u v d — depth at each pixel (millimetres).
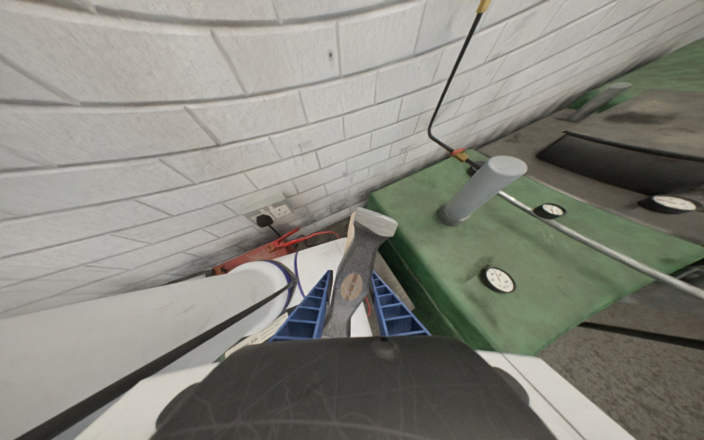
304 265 353
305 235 850
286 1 284
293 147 449
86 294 540
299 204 639
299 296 347
